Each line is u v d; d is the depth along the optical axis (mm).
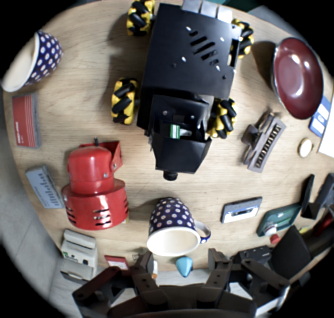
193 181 320
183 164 147
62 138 260
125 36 188
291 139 285
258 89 236
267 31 178
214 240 428
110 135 266
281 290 55
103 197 194
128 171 301
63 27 159
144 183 316
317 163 325
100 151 209
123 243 413
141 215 358
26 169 285
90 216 188
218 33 114
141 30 151
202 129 169
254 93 240
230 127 202
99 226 194
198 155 141
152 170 303
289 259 407
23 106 202
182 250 292
